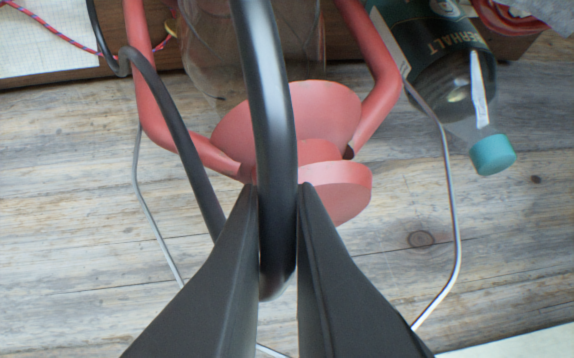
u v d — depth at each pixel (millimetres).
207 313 61
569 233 417
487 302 386
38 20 408
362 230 427
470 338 374
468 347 351
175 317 62
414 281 405
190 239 429
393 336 51
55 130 490
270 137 75
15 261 425
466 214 430
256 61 73
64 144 482
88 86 512
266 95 74
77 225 438
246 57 75
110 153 476
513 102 496
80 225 437
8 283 417
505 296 387
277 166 76
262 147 77
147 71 230
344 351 51
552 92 503
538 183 442
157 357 56
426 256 414
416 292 401
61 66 474
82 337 397
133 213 441
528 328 374
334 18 440
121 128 488
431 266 410
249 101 77
